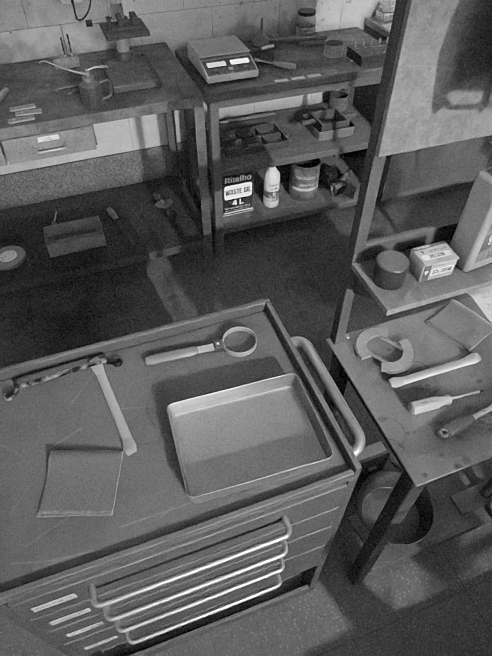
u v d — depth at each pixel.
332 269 2.579
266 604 1.396
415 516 1.612
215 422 0.951
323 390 2.085
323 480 0.867
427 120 0.805
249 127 2.475
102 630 1.022
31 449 0.914
